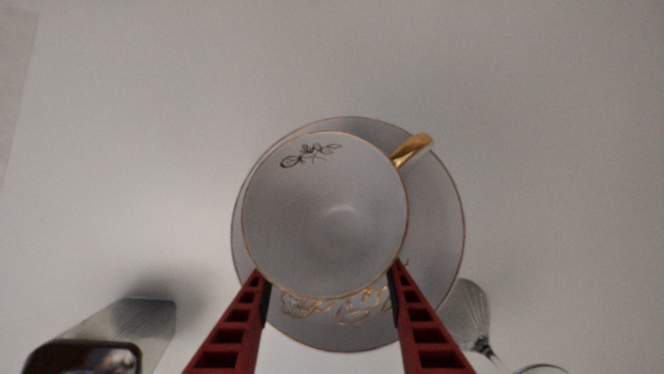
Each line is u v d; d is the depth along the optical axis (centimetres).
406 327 13.7
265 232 18.1
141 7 43.6
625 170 48.5
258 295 15.5
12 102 44.0
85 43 43.7
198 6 43.9
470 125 46.9
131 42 44.0
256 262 16.2
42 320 46.8
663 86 47.6
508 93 46.7
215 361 13.4
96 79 44.2
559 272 49.5
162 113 44.9
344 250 20.8
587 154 48.0
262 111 45.5
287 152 17.8
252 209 17.6
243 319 15.2
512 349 50.3
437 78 46.1
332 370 49.3
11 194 45.1
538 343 50.4
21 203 45.2
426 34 45.5
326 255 20.5
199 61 44.5
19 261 45.9
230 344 13.2
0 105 43.9
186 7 43.9
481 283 49.1
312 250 20.4
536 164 47.8
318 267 19.0
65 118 44.5
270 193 18.5
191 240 46.7
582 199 48.6
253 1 44.2
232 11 44.2
